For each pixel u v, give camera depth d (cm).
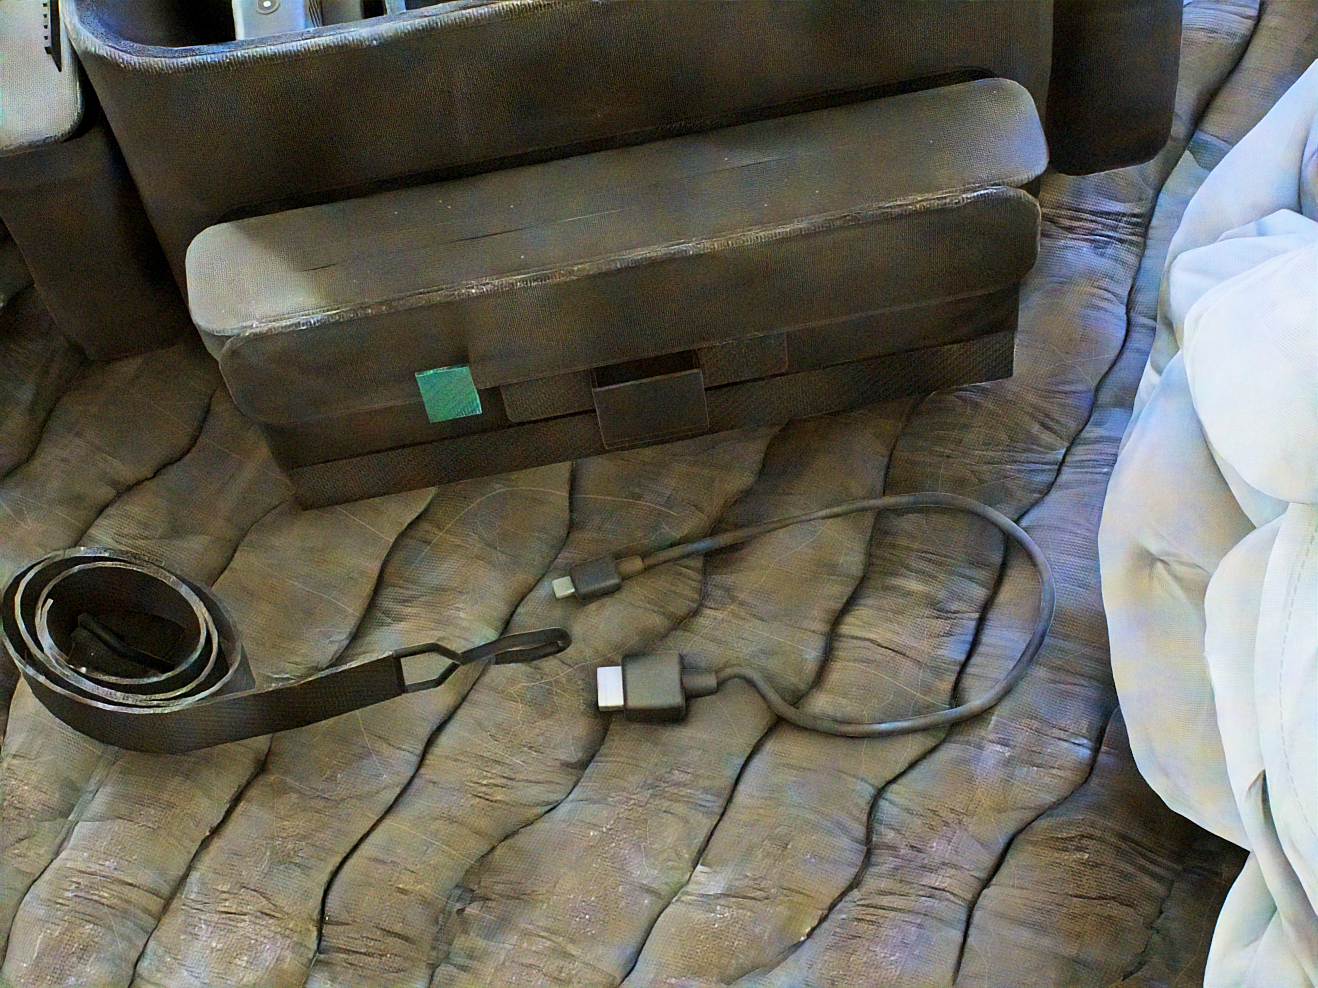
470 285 72.8
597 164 74.6
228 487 84.6
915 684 80.1
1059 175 89.2
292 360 74.0
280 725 78.7
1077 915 75.8
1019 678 79.6
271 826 78.1
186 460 85.3
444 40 71.8
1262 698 63.3
